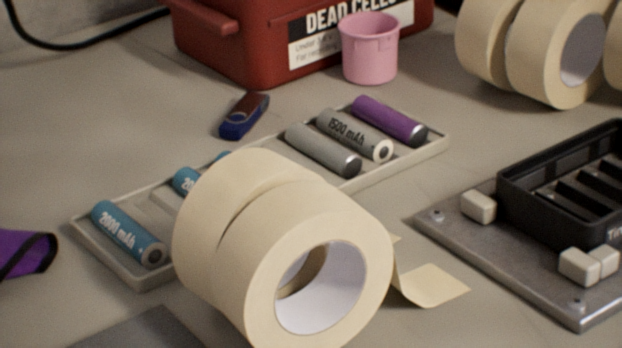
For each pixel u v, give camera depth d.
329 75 0.884
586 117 0.810
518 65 0.793
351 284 0.593
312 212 0.547
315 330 0.583
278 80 0.861
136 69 0.905
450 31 0.948
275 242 0.538
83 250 0.687
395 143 0.770
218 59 0.878
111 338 0.608
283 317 0.587
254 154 0.600
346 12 0.878
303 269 0.625
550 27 0.769
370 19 0.878
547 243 0.653
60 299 0.645
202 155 0.782
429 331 0.609
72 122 0.831
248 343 0.605
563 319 0.606
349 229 0.561
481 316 0.618
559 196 0.693
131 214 0.704
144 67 0.908
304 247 0.549
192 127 0.818
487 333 0.606
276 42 0.844
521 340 0.600
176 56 0.924
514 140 0.785
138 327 0.616
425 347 0.597
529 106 0.828
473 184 0.737
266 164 0.589
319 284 0.609
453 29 0.952
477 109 0.826
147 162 0.776
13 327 0.624
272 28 0.836
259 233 0.548
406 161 0.751
